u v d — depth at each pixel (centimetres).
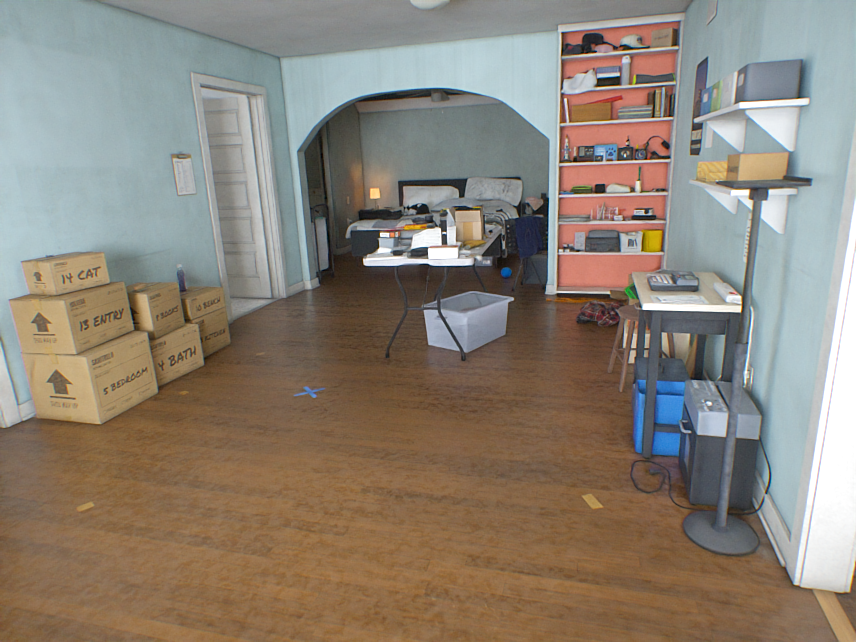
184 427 311.1
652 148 516.2
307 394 349.2
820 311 172.4
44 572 201.5
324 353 424.1
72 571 201.4
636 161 503.9
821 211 174.3
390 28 477.2
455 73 543.8
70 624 177.7
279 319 524.4
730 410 193.0
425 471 256.8
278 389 358.9
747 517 215.5
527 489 239.6
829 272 167.0
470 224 419.9
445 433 291.8
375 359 406.5
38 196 334.6
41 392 324.4
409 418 310.6
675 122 487.0
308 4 396.4
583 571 191.1
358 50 561.8
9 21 314.6
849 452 165.3
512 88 534.1
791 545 184.2
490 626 170.2
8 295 319.4
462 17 450.5
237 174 577.4
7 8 313.3
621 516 219.2
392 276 701.1
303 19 436.2
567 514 221.8
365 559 201.3
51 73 339.9
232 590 189.1
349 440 288.7
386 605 180.0
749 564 191.1
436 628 170.3
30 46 326.7
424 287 632.4
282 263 599.8
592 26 482.5
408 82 557.6
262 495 243.4
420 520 221.9
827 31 174.7
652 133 512.9
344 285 660.5
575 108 506.5
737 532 204.1
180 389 365.7
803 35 194.9
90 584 194.7
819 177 176.8
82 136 362.0
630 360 378.2
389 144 939.5
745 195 207.9
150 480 258.9
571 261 562.9
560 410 312.7
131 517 231.7
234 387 365.3
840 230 156.4
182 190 451.3
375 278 693.3
